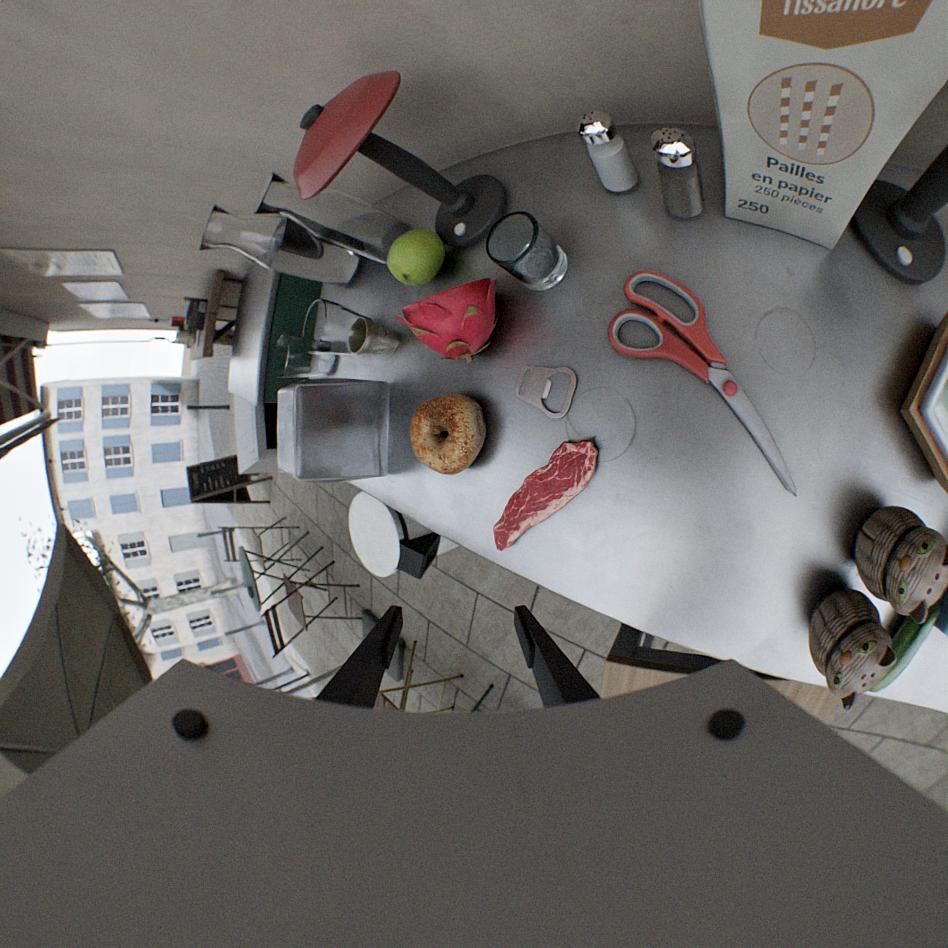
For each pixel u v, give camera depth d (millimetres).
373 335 357
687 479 209
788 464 159
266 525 3827
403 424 398
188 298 720
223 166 238
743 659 173
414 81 161
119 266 419
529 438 291
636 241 210
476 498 335
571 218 240
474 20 78
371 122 130
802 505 152
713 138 135
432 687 1843
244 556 2109
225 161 228
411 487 397
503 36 96
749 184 107
